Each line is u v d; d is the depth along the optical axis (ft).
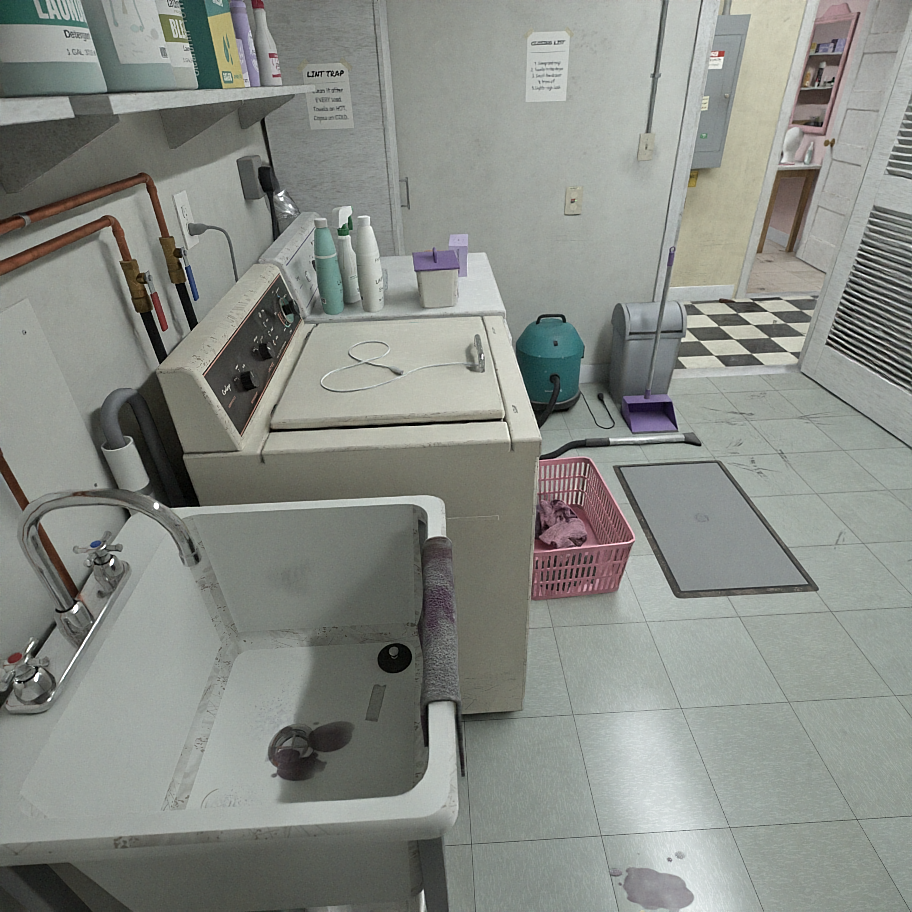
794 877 4.132
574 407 10.042
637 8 7.786
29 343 2.795
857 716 5.137
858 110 14.568
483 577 4.213
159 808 2.886
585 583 6.554
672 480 8.136
